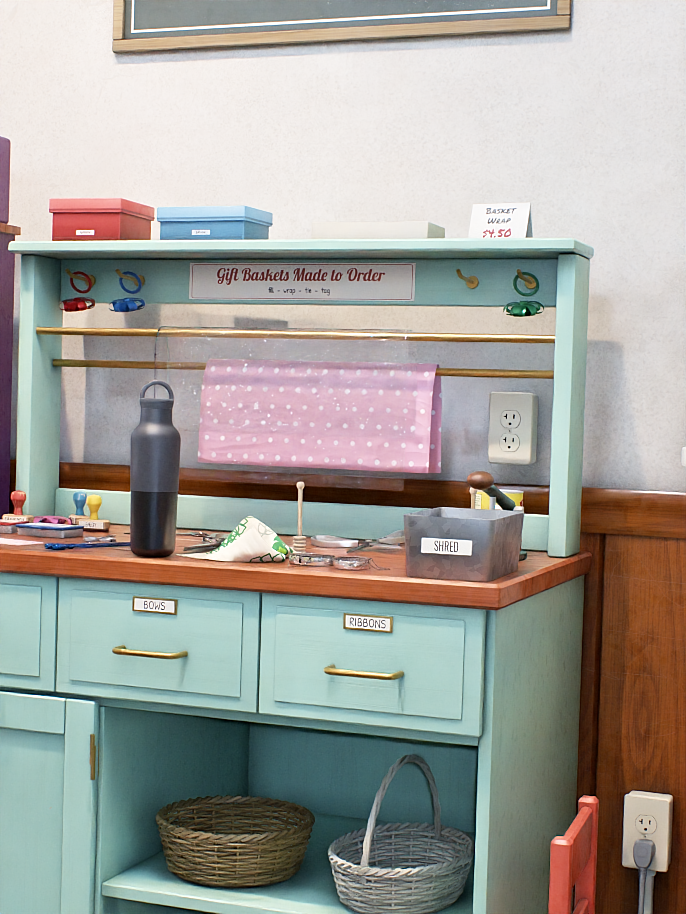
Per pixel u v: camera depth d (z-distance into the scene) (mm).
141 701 2379
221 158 2979
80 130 3082
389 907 2295
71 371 3100
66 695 2442
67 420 3105
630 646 2711
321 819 2839
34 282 2909
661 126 2696
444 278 2728
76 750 2417
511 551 2313
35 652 2435
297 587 2273
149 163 3032
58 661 2424
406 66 2850
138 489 2381
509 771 2303
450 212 2828
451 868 2331
